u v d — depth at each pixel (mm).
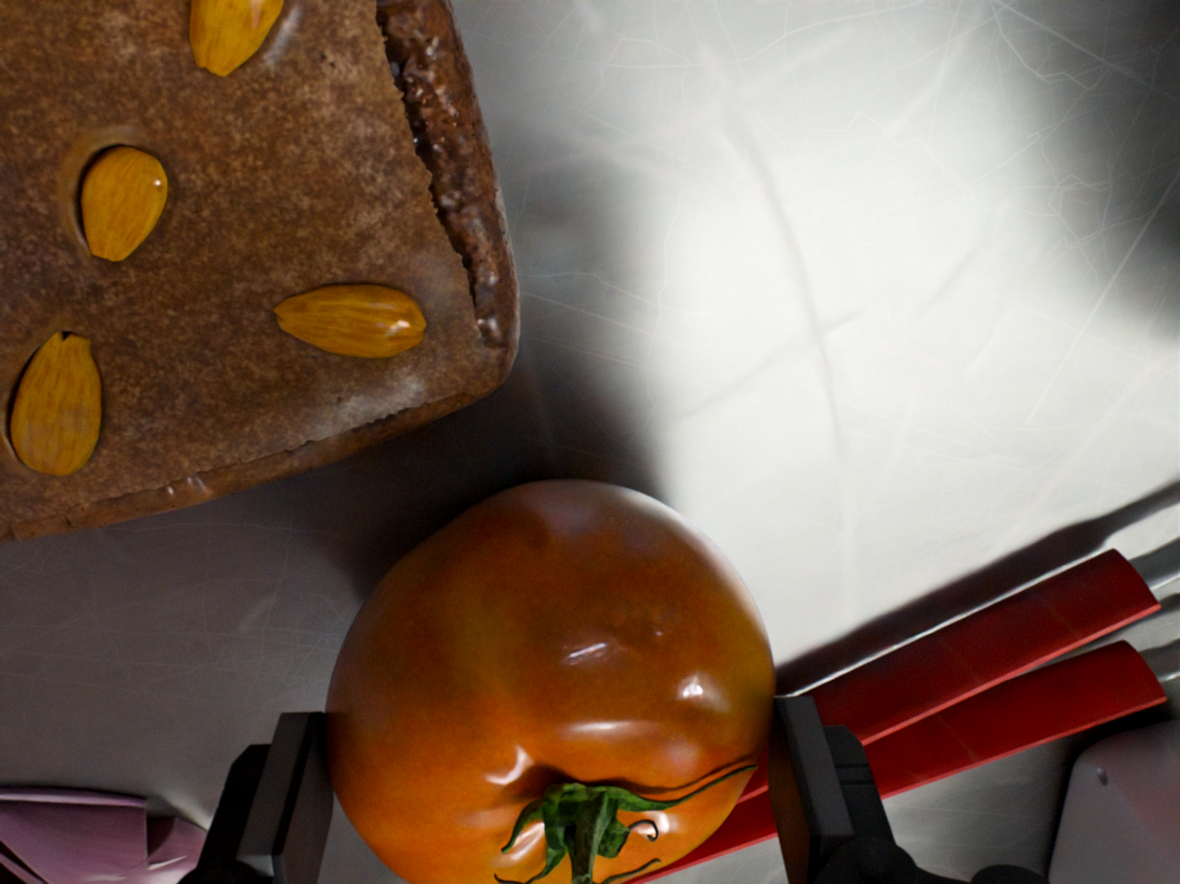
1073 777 331
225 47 166
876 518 269
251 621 248
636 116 205
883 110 214
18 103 167
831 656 292
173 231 181
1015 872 183
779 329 236
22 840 258
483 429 234
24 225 177
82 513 208
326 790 224
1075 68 218
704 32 199
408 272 195
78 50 165
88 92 168
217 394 199
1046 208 233
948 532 277
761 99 208
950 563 283
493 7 190
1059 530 284
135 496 208
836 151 217
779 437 251
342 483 234
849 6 202
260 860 189
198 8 163
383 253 192
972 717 299
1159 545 284
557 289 220
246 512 233
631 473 248
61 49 165
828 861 185
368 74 176
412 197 188
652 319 228
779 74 206
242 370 198
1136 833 304
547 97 200
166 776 267
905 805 332
